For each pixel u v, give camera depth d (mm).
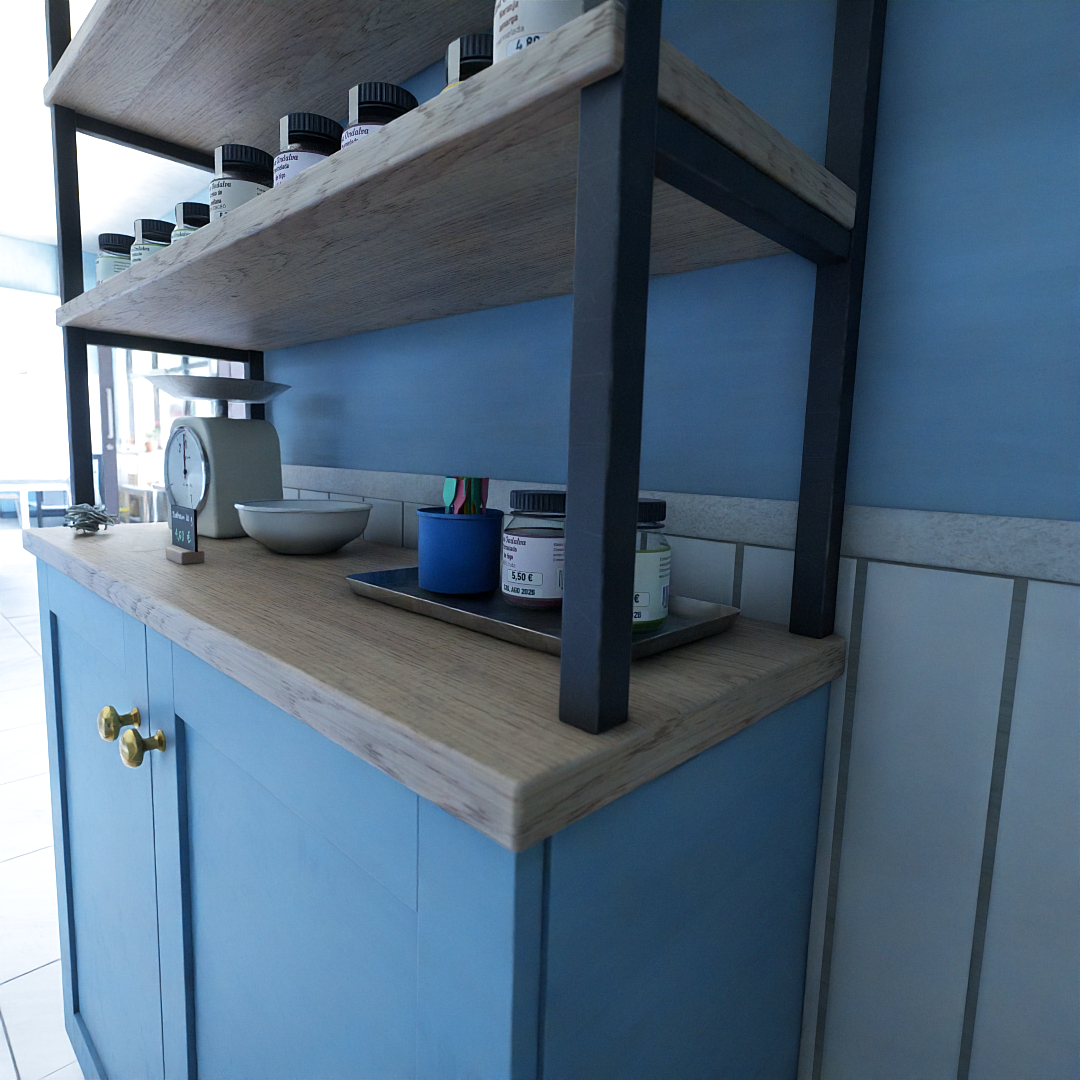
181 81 848
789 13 514
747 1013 471
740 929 448
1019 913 445
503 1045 300
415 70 807
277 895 479
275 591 601
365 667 401
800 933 529
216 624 486
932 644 471
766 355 544
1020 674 436
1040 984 440
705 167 330
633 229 292
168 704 596
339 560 777
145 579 636
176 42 765
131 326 938
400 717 327
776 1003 508
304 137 603
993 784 452
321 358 1035
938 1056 486
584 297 300
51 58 907
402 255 554
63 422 4167
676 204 424
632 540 316
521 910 292
